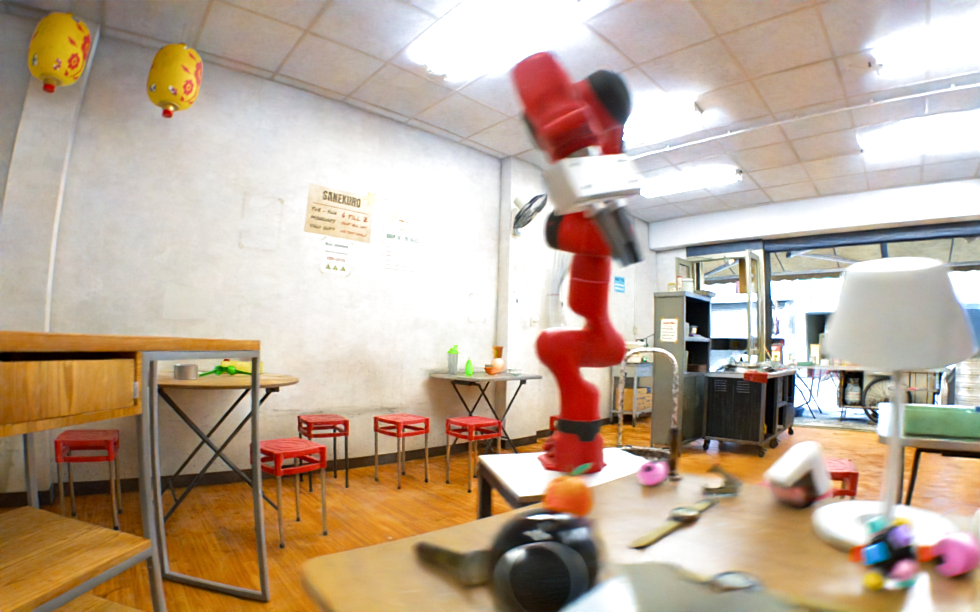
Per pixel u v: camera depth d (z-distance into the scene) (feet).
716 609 0.776
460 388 13.813
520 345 14.905
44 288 6.387
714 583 1.329
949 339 1.301
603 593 1.015
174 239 8.460
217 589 4.828
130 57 7.514
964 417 3.173
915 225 14.095
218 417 9.076
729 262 21.216
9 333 1.955
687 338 13.446
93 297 7.347
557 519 1.241
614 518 2.049
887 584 1.178
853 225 15.184
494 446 14.693
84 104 6.991
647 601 0.892
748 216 18.421
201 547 5.936
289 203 10.252
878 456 11.521
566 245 3.554
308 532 7.064
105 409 2.702
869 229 15.402
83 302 7.213
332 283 11.052
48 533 2.736
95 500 6.886
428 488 10.014
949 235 13.258
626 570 0.943
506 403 14.442
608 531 1.892
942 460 10.286
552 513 1.271
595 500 2.320
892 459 1.411
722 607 0.771
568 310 17.454
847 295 1.612
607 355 3.987
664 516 2.047
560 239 3.544
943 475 8.961
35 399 2.120
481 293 14.441
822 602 1.133
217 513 7.340
